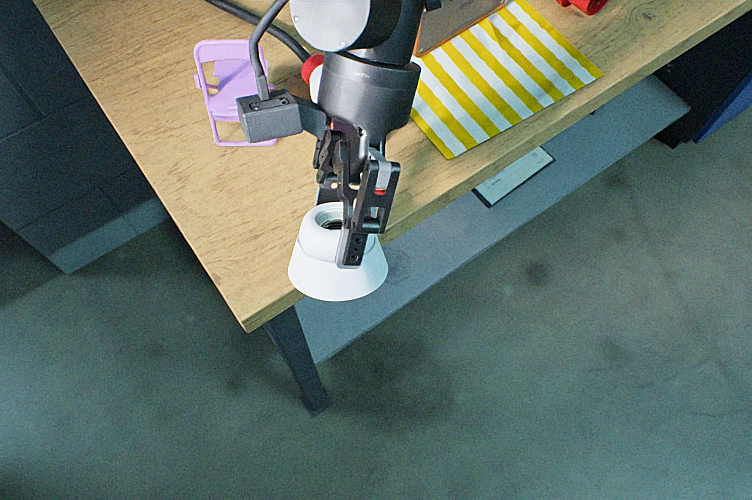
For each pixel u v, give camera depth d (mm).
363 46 385
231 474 1313
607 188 1635
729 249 1558
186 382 1399
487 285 1509
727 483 1313
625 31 730
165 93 683
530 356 1432
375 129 437
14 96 1038
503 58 707
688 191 1633
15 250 1541
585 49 717
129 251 1542
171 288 1499
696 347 1444
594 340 1450
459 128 663
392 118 438
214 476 1311
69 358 1421
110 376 1403
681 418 1372
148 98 680
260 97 436
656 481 1314
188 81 691
